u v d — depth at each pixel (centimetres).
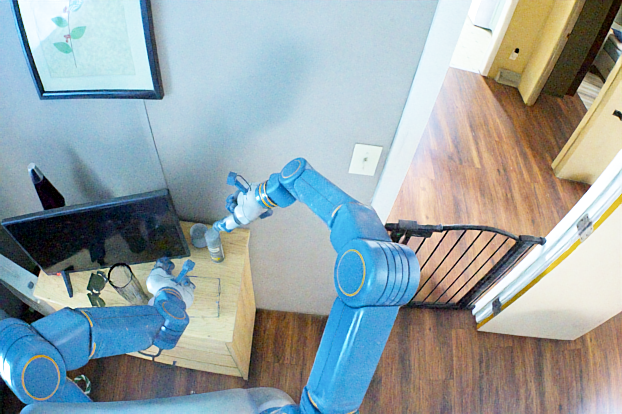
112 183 115.9
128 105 88.5
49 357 33.4
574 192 280.5
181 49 75.6
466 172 273.5
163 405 21.8
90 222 89.8
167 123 94.1
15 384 27.6
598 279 140.0
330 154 102.1
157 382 164.9
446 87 334.2
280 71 81.0
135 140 99.2
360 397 56.5
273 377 176.9
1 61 70.4
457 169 274.0
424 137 288.9
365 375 55.3
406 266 52.5
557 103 358.4
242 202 82.7
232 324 112.2
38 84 77.7
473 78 352.4
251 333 181.7
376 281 49.3
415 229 141.2
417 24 69.5
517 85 357.6
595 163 269.0
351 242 54.0
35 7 59.4
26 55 68.7
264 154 103.0
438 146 285.3
